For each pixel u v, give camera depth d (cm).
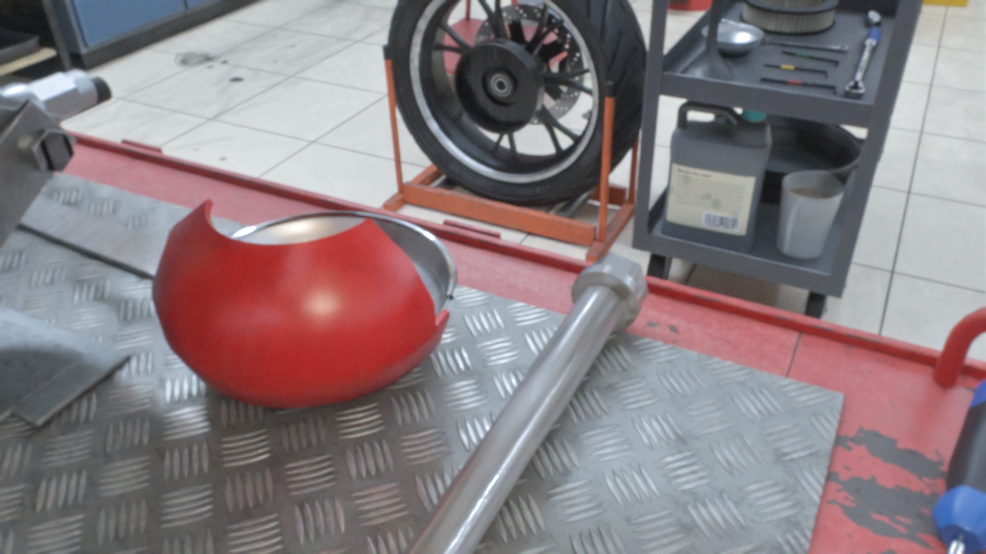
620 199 208.3
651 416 40.9
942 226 201.1
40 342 45.9
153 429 40.8
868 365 44.4
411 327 38.4
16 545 35.3
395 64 196.2
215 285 36.6
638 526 35.4
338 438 40.1
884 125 135.7
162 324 38.8
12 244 55.5
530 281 51.5
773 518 35.6
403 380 43.4
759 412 40.9
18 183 41.1
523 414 37.1
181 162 64.8
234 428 40.8
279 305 35.9
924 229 200.2
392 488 37.4
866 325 169.9
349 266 37.0
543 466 38.3
